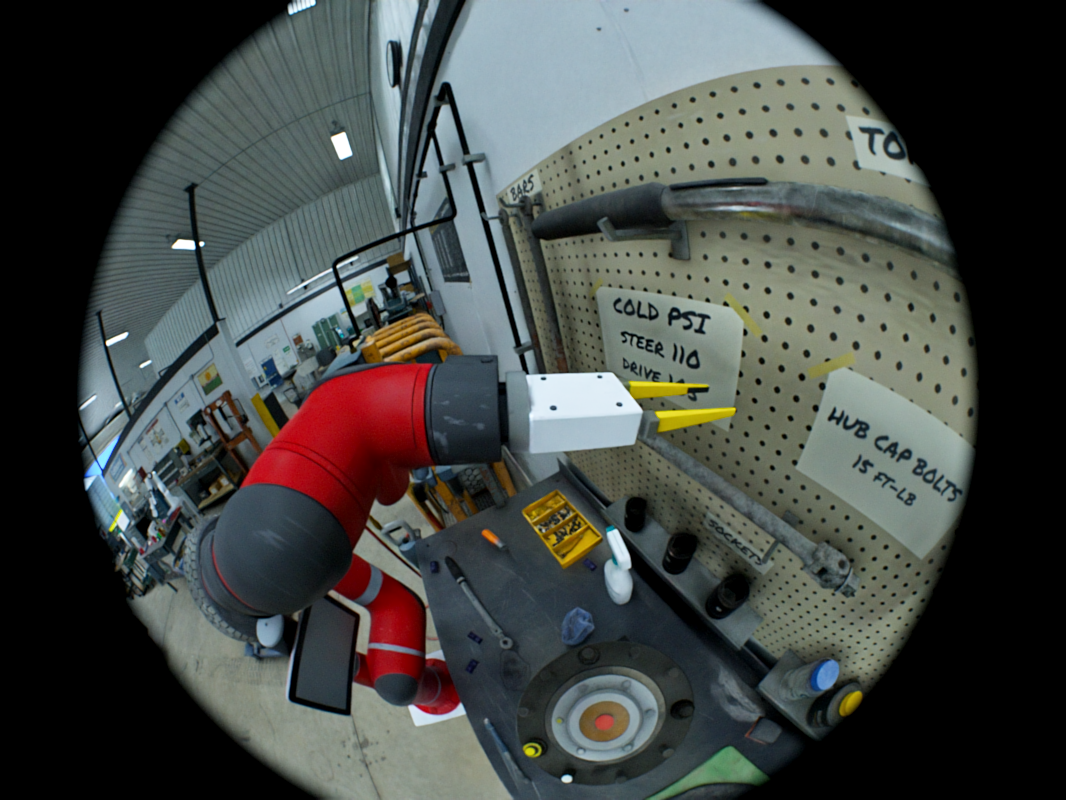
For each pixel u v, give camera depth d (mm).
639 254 325
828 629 124
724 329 257
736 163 145
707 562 411
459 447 190
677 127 169
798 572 205
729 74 87
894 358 77
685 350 326
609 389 230
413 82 714
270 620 205
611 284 405
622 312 412
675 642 436
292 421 136
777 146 98
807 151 76
